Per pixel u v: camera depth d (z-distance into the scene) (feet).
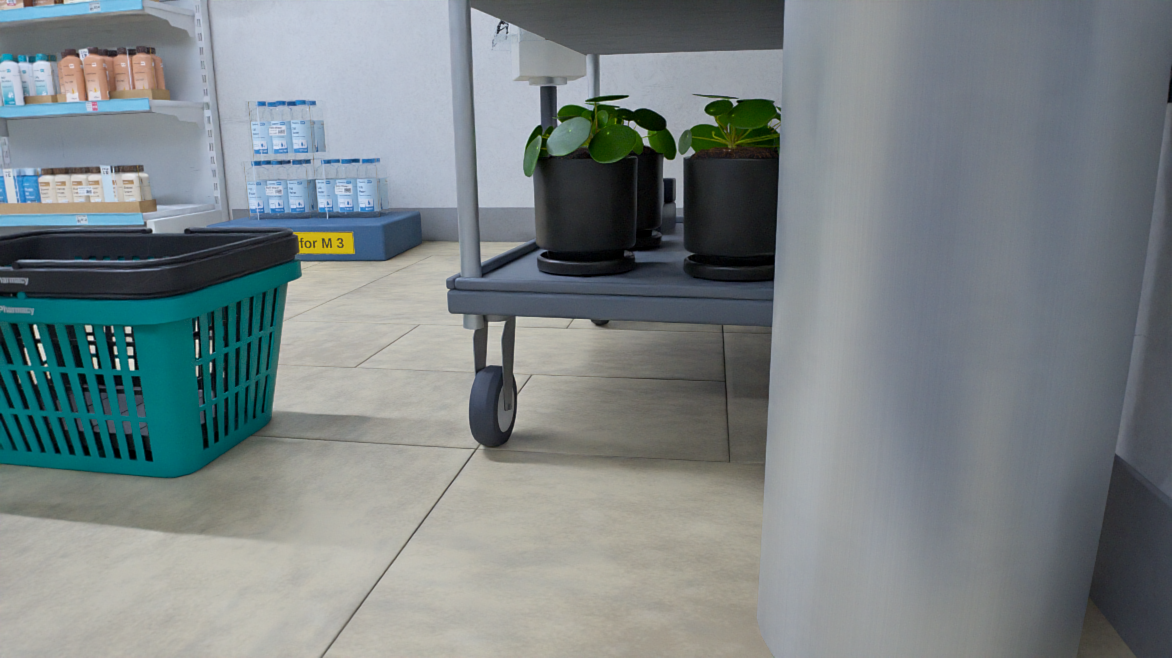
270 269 3.111
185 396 2.760
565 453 3.067
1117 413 1.479
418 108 9.057
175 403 2.737
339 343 4.755
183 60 9.210
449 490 2.750
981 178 1.298
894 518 1.494
